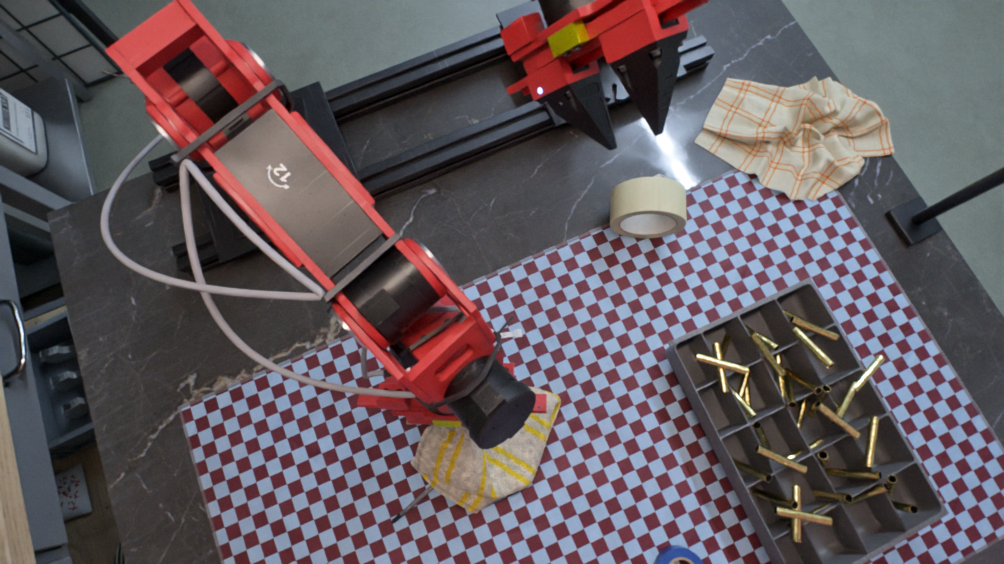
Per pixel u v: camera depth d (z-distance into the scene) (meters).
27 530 0.647
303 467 0.715
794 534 0.619
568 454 0.714
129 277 0.791
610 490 0.701
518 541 0.687
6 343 0.799
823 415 0.701
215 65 0.394
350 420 0.730
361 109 0.840
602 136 0.425
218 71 0.396
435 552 0.685
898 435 0.669
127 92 1.824
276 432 0.728
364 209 0.377
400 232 0.802
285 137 0.365
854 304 0.760
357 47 1.853
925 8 1.858
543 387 0.737
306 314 0.772
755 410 0.713
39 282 1.521
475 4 1.891
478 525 0.692
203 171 0.374
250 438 0.726
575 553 0.681
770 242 0.787
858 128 0.822
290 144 0.366
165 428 0.733
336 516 0.698
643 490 0.700
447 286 0.381
